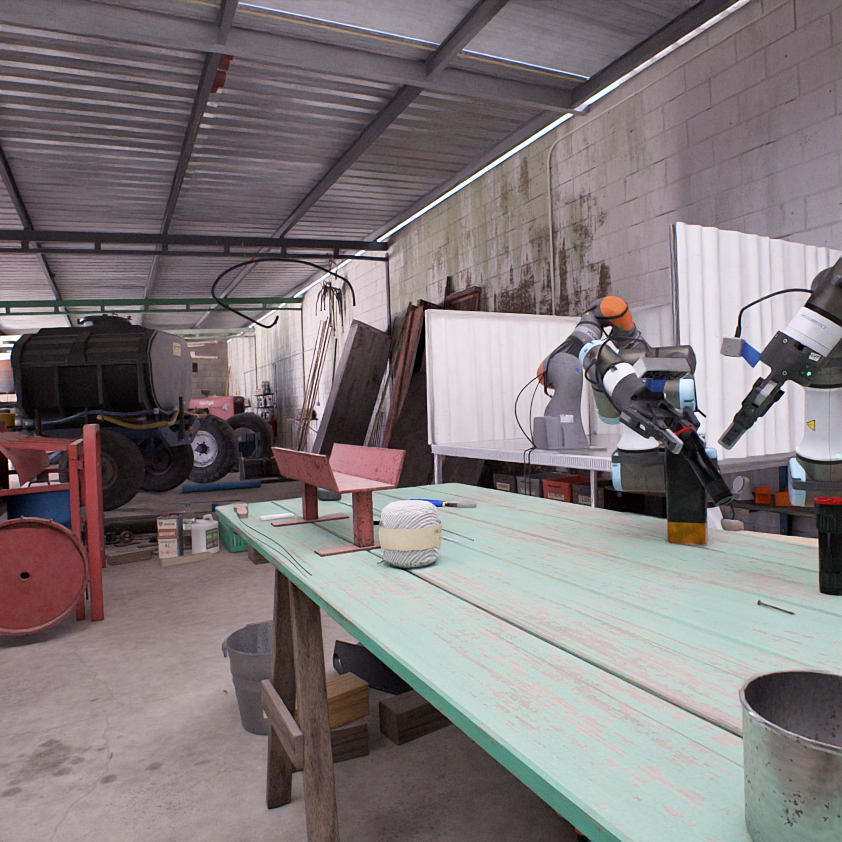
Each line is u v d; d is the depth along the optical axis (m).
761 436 2.232
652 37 4.211
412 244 8.062
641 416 0.950
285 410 14.169
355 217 7.947
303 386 12.738
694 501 1.053
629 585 0.840
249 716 1.911
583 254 5.196
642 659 0.595
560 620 0.713
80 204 6.540
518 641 0.654
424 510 0.976
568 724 0.478
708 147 4.072
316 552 1.095
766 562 0.926
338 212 7.716
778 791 0.316
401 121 5.249
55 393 6.825
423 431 6.647
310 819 1.202
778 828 0.316
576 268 5.281
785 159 3.607
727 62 3.913
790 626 0.662
